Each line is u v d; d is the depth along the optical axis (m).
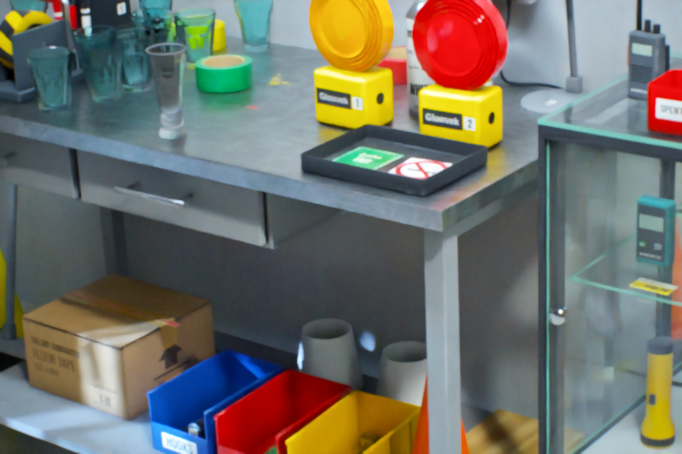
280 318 3.829
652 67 2.685
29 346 3.621
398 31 3.364
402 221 2.630
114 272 3.993
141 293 3.689
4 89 3.237
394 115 3.038
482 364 3.506
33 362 3.631
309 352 3.538
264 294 3.836
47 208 4.212
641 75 2.704
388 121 2.985
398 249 3.547
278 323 3.838
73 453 3.781
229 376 3.526
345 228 3.620
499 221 3.361
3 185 4.291
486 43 2.754
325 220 3.040
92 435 3.443
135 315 3.578
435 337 2.731
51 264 4.273
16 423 3.517
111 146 2.987
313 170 2.758
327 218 3.043
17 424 3.515
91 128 3.046
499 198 2.712
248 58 3.260
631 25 3.038
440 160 2.787
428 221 2.598
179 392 3.406
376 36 2.891
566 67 3.150
